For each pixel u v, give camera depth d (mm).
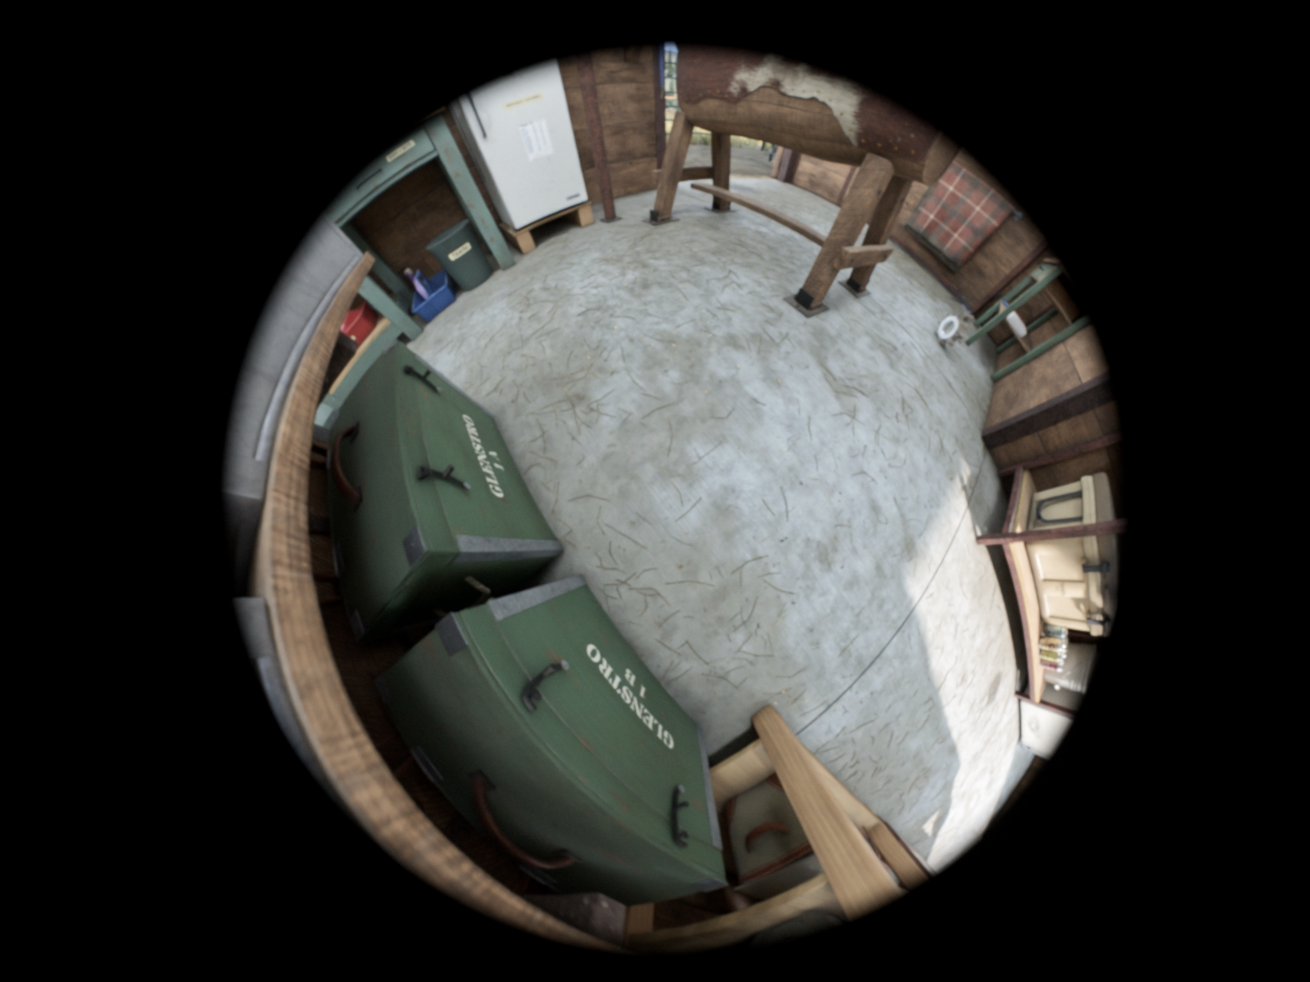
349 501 189
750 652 540
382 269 490
